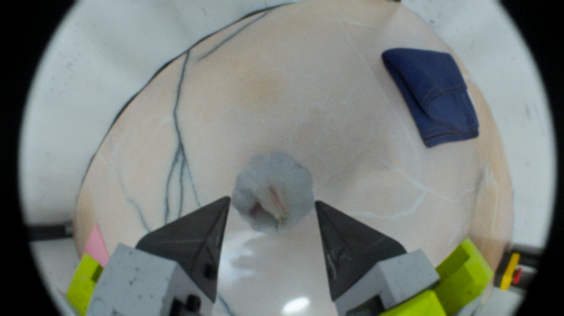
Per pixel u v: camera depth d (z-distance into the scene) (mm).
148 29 81
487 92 109
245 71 130
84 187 126
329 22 137
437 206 108
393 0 147
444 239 103
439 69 102
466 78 126
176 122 126
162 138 125
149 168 122
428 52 105
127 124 131
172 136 125
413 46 132
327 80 126
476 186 107
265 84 127
